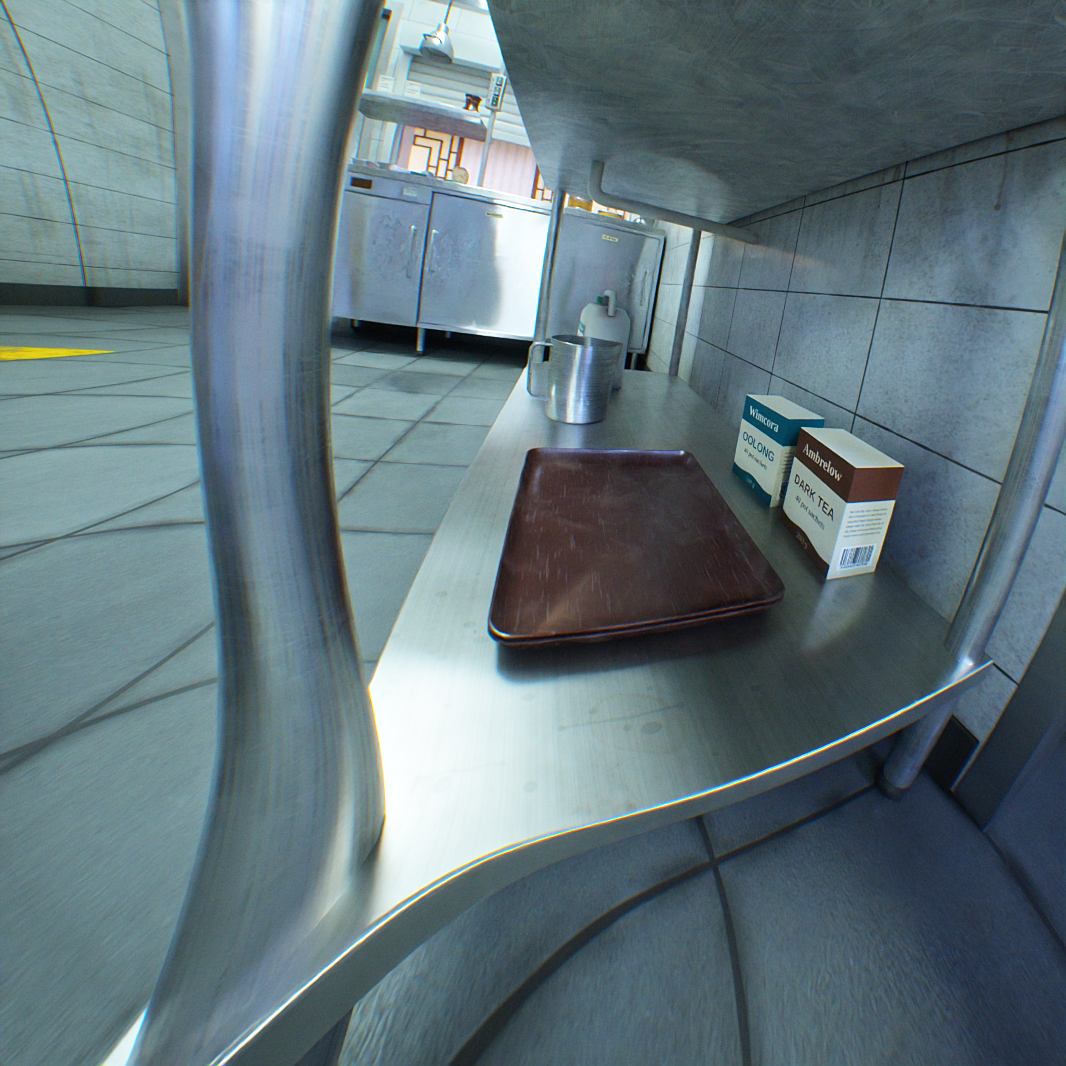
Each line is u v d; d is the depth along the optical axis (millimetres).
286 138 80
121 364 877
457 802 148
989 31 273
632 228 2068
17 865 236
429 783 152
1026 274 394
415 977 201
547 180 1049
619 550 396
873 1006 213
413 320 1700
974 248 457
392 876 125
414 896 122
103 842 238
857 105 436
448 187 1664
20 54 1188
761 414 620
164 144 1447
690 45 376
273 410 89
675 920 227
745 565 409
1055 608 315
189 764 261
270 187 80
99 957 212
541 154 818
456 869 129
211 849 97
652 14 333
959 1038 213
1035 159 391
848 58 354
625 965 209
